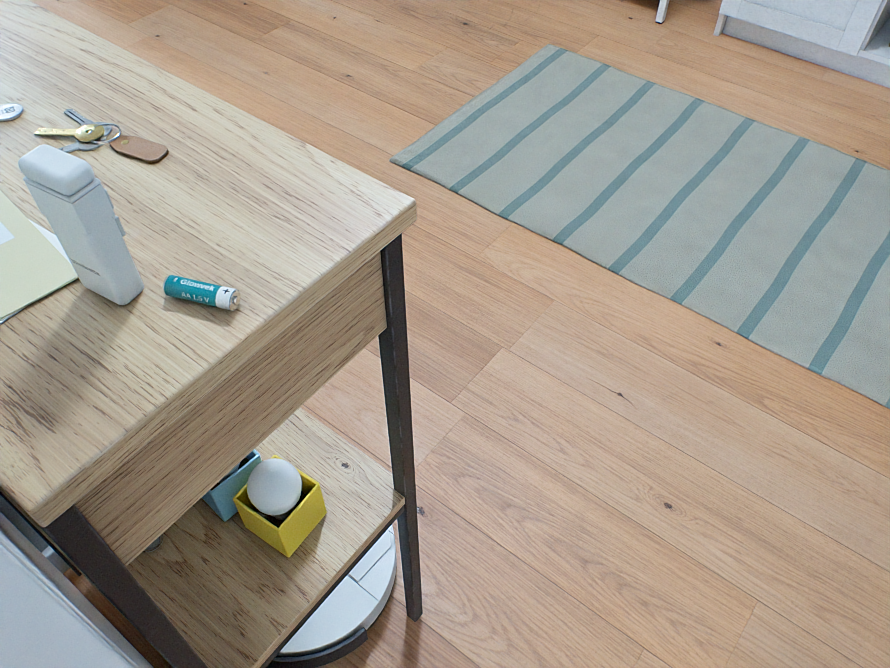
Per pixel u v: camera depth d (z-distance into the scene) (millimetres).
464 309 1662
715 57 2380
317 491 814
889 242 1803
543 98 2211
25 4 749
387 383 713
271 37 2454
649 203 1896
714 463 1407
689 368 1555
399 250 583
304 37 2454
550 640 1193
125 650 552
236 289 476
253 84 2266
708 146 2057
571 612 1222
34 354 454
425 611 1222
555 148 2048
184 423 478
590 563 1277
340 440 928
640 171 1983
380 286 598
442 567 1272
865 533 1315
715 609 1226
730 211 1877
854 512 1342
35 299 480
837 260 1762
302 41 2437
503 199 1897
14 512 1122
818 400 1503
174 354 454
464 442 1435
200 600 796
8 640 341
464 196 1910
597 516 1335
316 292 503
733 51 2406
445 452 1420
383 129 2114
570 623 1211
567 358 1572
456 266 1752
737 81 2287
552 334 1615
